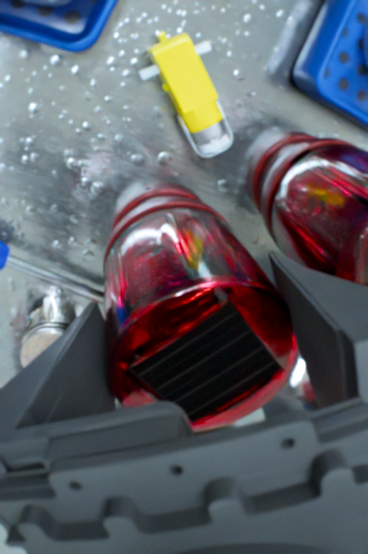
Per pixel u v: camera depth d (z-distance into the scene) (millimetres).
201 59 195
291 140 217
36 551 72
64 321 232
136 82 195
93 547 70
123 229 189
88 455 75
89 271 247
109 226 235
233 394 154
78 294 235
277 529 68
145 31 181
